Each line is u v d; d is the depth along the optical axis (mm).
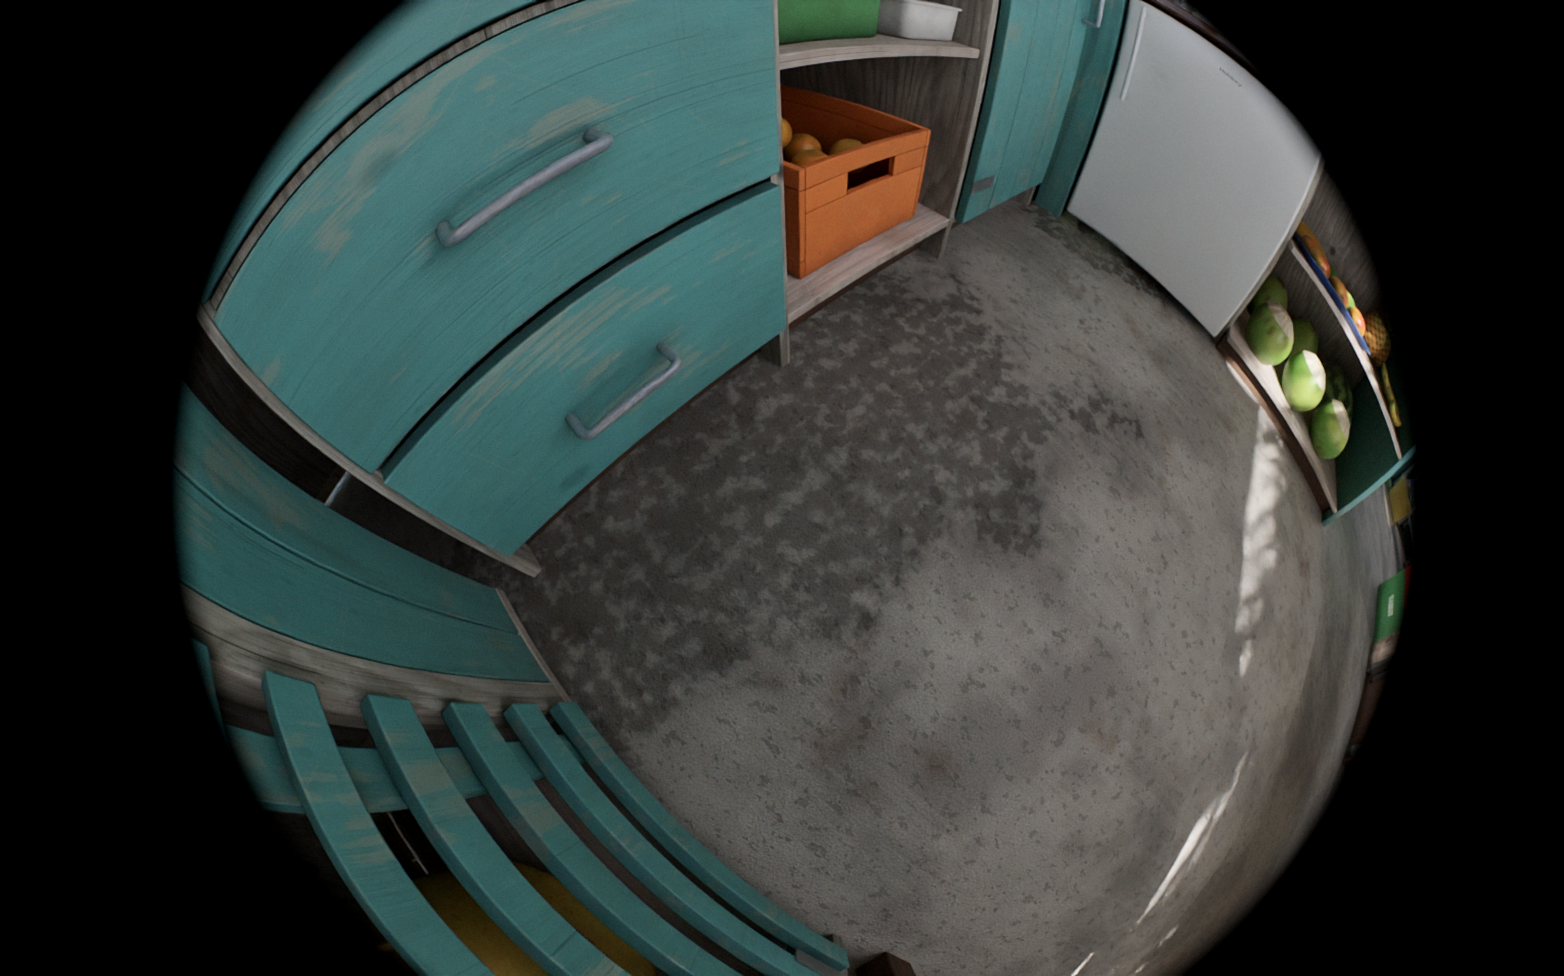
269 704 59
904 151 546
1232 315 675
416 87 86
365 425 222
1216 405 697
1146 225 717
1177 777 411
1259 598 515
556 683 477
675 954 172
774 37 242
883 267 801
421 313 216
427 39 59
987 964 312
